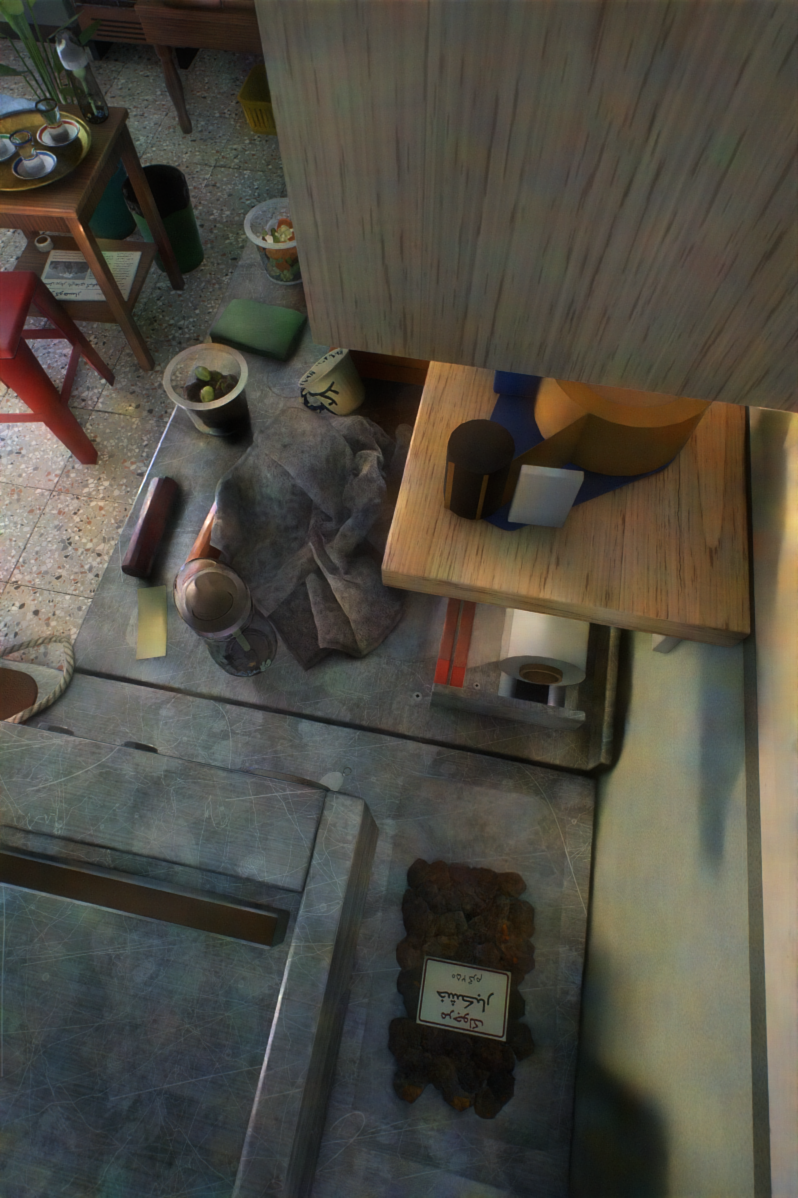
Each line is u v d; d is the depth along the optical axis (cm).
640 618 38.0
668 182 14.9
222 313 91.2
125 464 190.1
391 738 66.2
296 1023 35.1
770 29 12.1
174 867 45.3
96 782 40.5
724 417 43.3
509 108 14.2
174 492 77.0
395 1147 52.6
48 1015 41.8
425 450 42.6
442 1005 54.5
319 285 19.6
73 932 43.7
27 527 181.7
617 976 49.5
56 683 69.2
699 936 37.2
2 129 166.1
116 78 271.7
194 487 79.2
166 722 67.2
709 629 37.4
